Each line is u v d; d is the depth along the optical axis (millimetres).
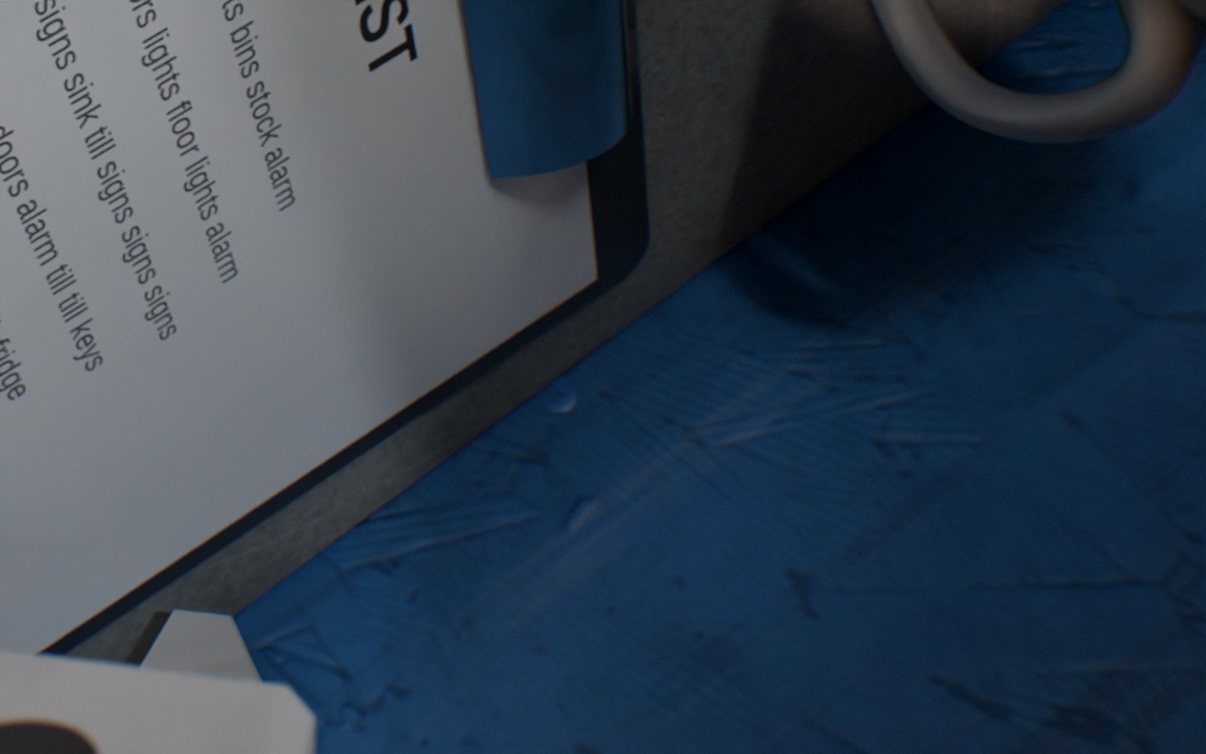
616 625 376
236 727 82
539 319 395
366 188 336
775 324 413
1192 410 368
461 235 360
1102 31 440
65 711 83
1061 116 306
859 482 380
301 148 321
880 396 392
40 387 320
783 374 403
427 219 352
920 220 420
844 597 364
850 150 431
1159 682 335
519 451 411
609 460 402
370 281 353
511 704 371
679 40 370
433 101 333
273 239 331
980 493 370
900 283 410
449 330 377
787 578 371
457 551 399
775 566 373
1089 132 305
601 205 383
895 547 368
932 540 367
